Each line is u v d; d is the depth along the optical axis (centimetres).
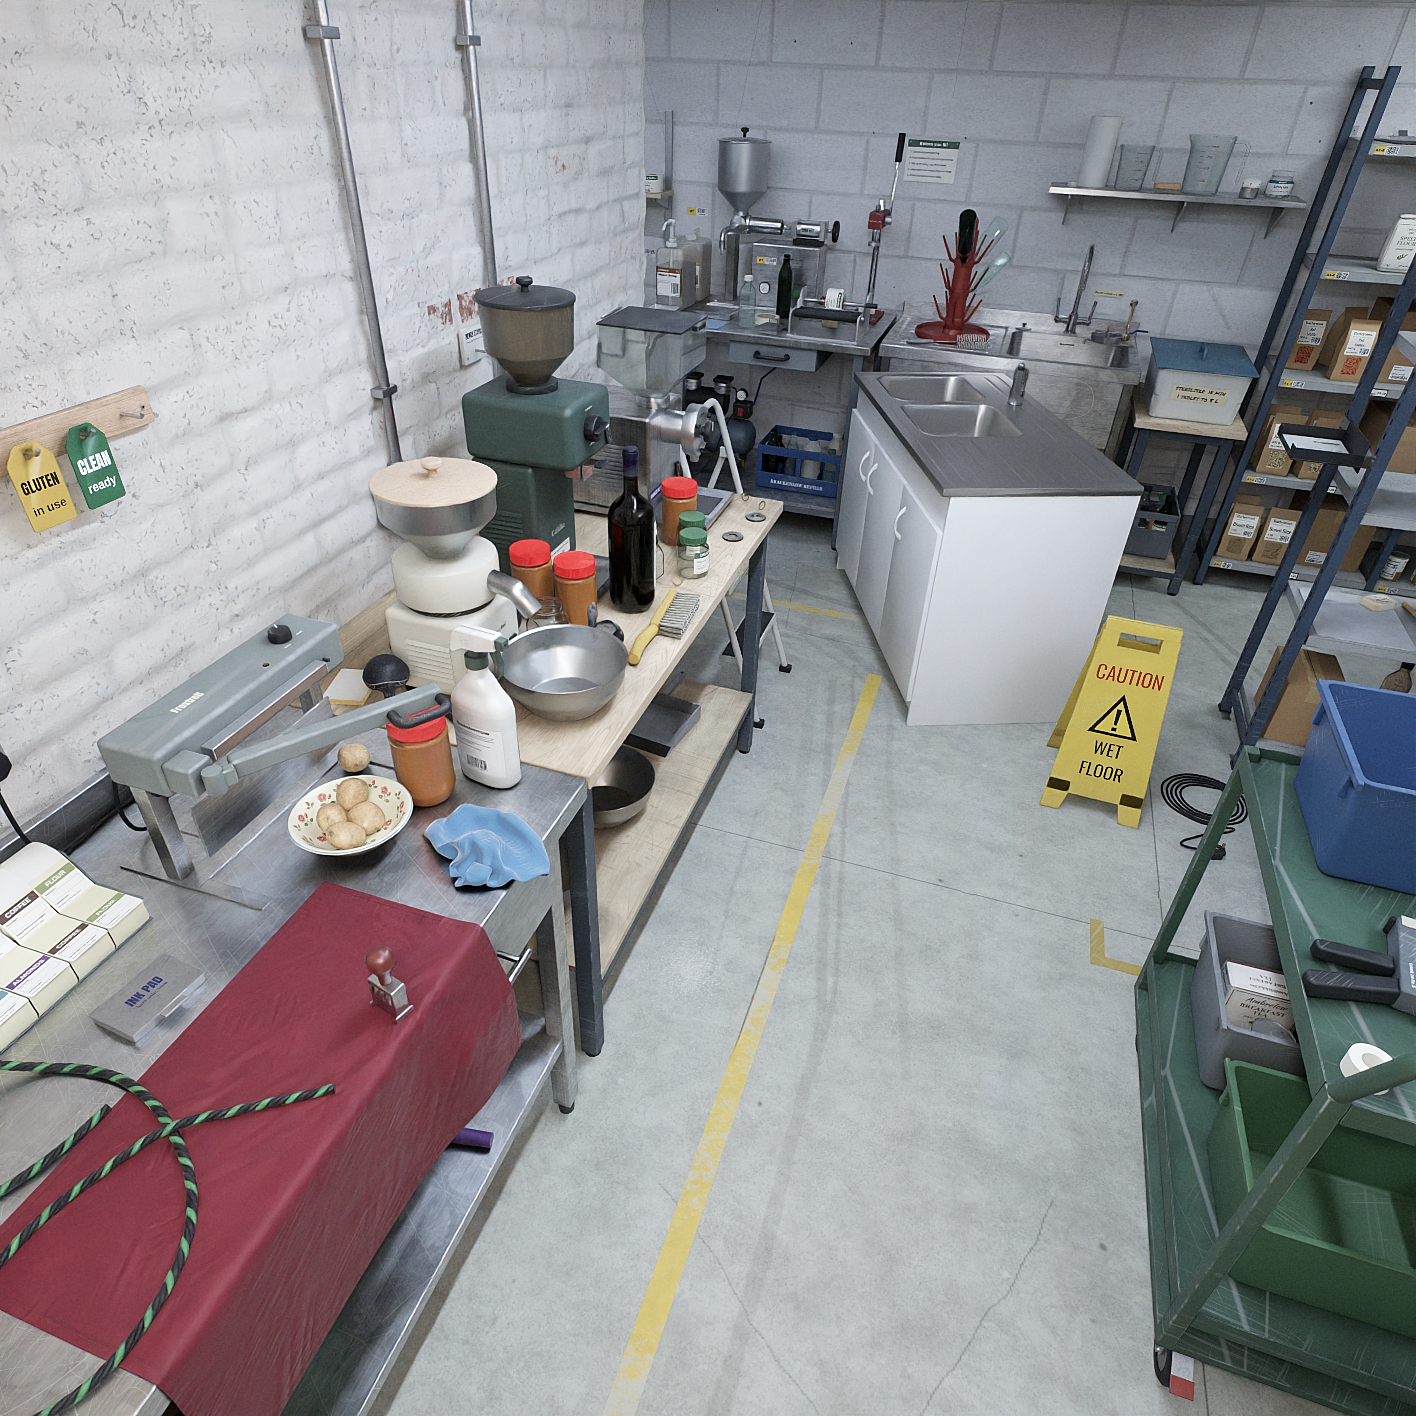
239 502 153.1
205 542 148.3
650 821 236.0
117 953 117.6
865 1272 172.6
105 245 122.8
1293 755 170.7
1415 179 346.6
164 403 135.8
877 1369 160.1
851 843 266.8
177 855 125.7
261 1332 93.0
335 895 126.5
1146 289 391.0
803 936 237.9
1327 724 153.4
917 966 231.2
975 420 336.7
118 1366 81.5
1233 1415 156.8
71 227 117.9
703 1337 163.1
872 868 258.8
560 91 220.6
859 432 361.0
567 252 240.1
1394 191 350.2
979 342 375.7
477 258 201.9
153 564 140.1
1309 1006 127.0
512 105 203.7
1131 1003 224.4
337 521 177.1
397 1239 149.4
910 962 232.2
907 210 403.0
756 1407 155.1
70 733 132.7
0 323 112.2
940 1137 194.7
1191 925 245.7
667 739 263.8
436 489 151.6
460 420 208.8
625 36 245.3
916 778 292.2
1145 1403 157.7
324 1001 112.5
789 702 324.5
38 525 118.0
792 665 344.4
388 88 166.2
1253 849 270.7
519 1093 170.7
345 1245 105.2
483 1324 163.7
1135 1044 214.0
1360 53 333.5
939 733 312.3
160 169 127.9
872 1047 211.8
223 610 154.3
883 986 225.9
